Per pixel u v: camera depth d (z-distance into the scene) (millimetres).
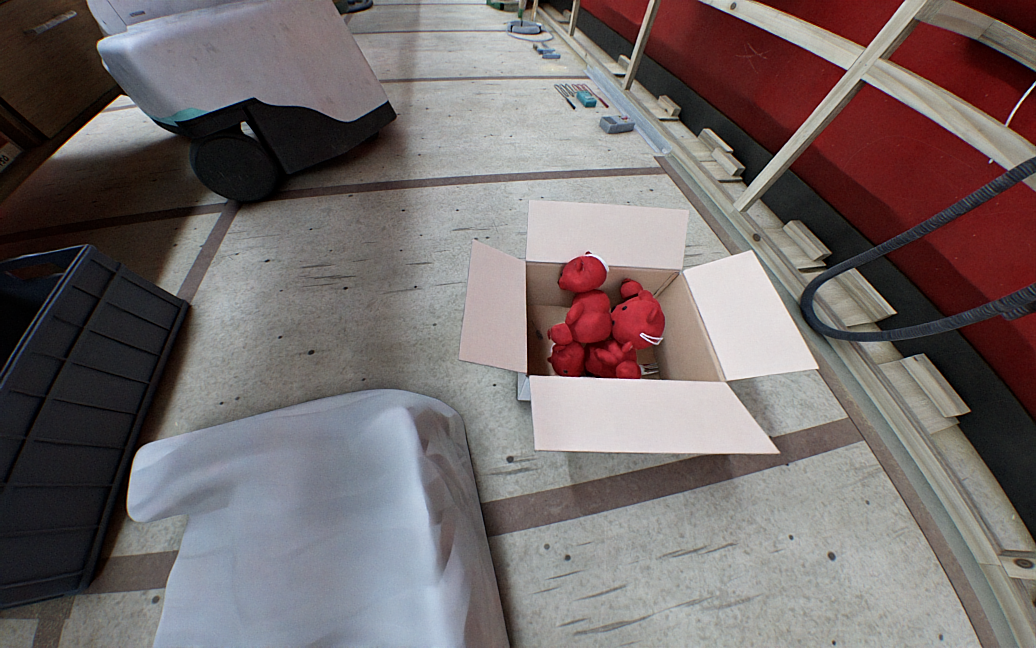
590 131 1039
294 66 617
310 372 511
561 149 958
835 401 519
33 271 609
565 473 442
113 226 696
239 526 323
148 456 361
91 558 334
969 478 446
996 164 410
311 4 601
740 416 325
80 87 598
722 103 938
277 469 354
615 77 1268
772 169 657
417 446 306
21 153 500
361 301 597
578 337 433
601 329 422
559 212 462
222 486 340
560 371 470
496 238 713
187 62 490
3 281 402
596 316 422
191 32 474
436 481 304
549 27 1834
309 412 433
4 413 284
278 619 291
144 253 648
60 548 308
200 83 520
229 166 654
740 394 521
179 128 555
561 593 365
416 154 906
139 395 445
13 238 666
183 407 467
